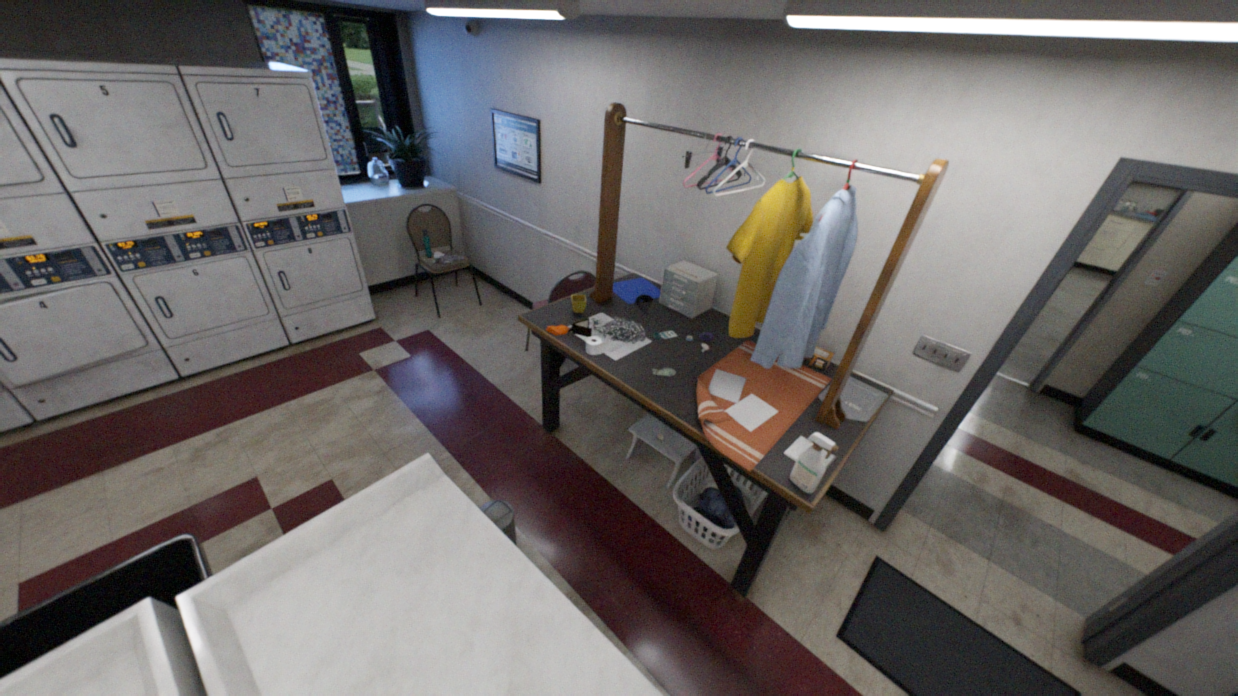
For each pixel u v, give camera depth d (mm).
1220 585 1695
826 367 2371
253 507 2427
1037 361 4445
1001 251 1796
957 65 1688
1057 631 2209
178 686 1043
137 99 2483
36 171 2340
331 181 3335
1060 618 2265
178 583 1542
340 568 1369
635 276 3199
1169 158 1425
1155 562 2589
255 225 3121
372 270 4413
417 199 4430
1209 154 1370
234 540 2264
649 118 2720
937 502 2834
